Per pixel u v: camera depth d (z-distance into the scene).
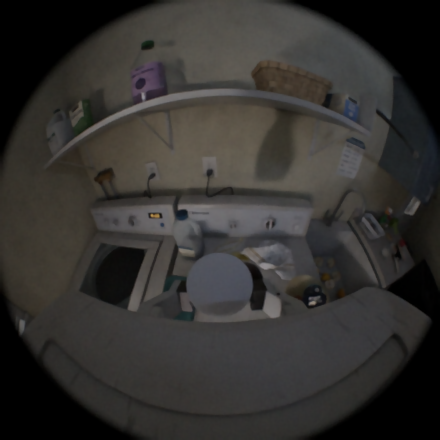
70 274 0.461
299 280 0.480
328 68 0.192
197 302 0.070
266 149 0.556
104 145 0.499
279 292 0.074
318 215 0.825
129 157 0.578
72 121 0.231
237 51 0.233
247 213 0.621
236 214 0.626
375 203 0.671
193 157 0.602
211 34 0.162
